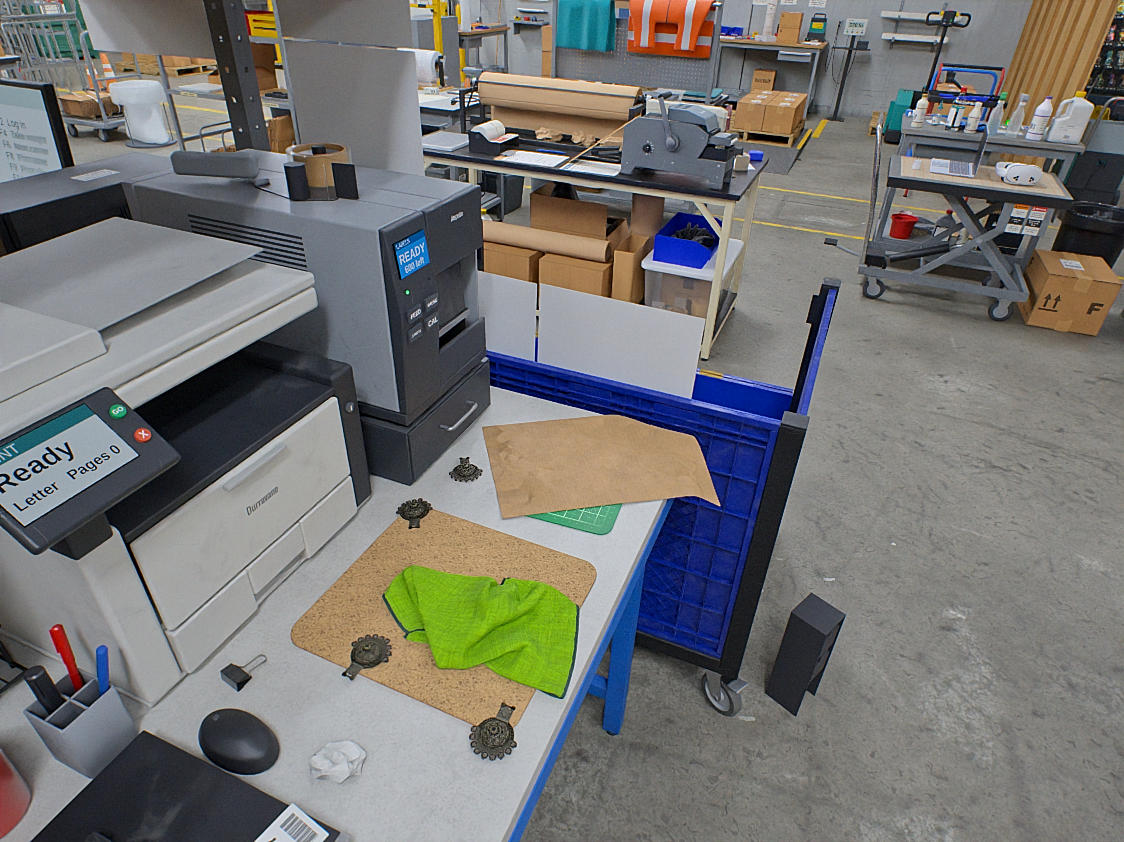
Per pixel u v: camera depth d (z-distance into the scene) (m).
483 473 1.218
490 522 1.113
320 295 1.042
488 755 0.785
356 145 1.301
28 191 1.161
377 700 0.841
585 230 3.849
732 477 1.483
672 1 4.359
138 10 1.338
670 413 1.450
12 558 0.742
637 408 1.473
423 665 0.880
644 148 3.160
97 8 1.374
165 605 0.779
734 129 7.674
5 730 0.793
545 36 8.528
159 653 0.796
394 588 0.973
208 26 1.294
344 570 1.016
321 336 1.086
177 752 0.744
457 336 1.202
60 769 0.758
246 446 0.850
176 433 0.867
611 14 4.587
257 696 0.840
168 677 0.818
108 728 0.751
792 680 1.842
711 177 3.097
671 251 3.480
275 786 0.751
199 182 1.096
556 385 1.533
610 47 4.694
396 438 1.127
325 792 0.747
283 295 0.911
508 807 0.741
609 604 0.980
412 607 0.955
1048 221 3.706
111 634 0.741
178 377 0.790
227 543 0.846
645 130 3.135
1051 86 6.428
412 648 0.901
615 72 4.817
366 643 0.888
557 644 0.912
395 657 0.888
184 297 0.871
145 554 0.737
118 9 1.355
